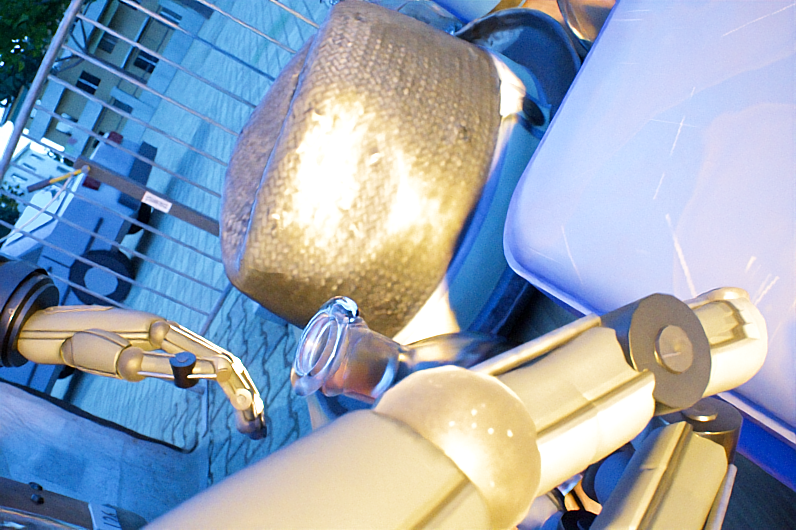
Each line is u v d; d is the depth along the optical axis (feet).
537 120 1.091
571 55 1.080
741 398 0.392
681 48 0.548
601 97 0.624
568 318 0.905
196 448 8.222
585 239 0.562
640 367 0.237
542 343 0.248
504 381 0.227
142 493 7.245
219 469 7.339
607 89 0.620
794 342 0.356
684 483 0.249
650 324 0.246
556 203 0.618
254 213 1.009
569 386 0.229
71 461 7.021
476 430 0.197
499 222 1.018
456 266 1.009
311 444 0.190
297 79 1.298
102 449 7.507
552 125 0.685
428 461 0.183
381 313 1.037
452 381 0.210
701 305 0.290
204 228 7.163
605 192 0.564
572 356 0.240
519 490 0.197
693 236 0.459
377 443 0.186
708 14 0.532
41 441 6.987
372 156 0.997
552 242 0.599
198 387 8.949
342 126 0.998
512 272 1.032
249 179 1.206
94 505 1.119
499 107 1.083
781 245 0.390
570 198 0.603
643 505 0.224
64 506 1.055
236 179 1.216
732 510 0.578
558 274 0.585
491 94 1.102
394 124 1.003
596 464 0.398
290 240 0.998
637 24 0.619
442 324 1.038
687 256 0.457
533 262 0.624
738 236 0.424
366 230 0.996
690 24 0.549
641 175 0.533
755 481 0.571
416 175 0.995
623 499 0.235
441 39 1.159
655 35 0.587
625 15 0.642
